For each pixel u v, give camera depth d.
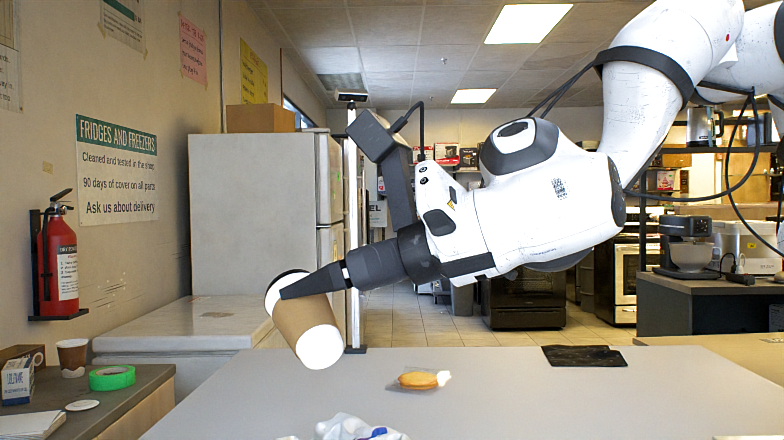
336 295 3.327
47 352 1.947
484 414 1.179
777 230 0.972
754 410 1.177
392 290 8.885
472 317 6.766
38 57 1.923
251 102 4.752
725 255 3.012
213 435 1.093
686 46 0.677
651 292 3.253
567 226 0.539
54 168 2.003
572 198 0.534
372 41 5.799
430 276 0.596
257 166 3.078
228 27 4.142
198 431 1.114
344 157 4.074
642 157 0.711
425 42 5.869
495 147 0.608
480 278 0.585
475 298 8.055
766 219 3.327
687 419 1.136
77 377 1.635
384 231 10.277
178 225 3.134
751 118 3.321
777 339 2.430
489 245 0.556
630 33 0.701
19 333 1.805
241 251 3.096
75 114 2.135
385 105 9.718
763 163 10.132
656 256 6.040
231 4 4.228
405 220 0.611
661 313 3.134
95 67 2.289
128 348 2.066
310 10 4.826
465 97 9.121
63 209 1.879
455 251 0.561
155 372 1.672
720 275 3.071
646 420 1.134
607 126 0.744
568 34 5.660
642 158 0.712
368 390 1.339
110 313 2.378
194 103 3.414
